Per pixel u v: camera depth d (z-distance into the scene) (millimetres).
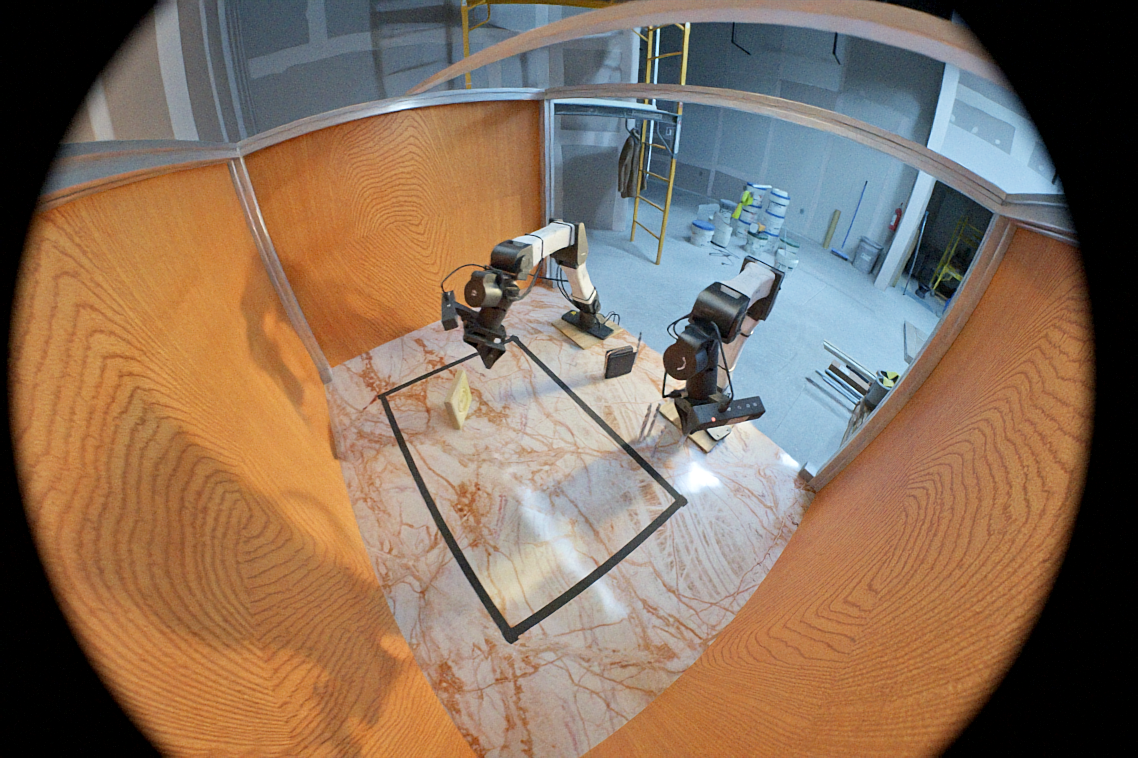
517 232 1205
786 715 146
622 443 826
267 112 1479
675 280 3082
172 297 228
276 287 730
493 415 893
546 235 695
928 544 155
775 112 411
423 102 683
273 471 379
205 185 340
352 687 233
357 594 426
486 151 927
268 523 297
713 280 3134
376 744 182
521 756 322
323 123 561
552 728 364
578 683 429
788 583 412
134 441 126
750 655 307
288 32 1134
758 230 3542
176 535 137
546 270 1364
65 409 60
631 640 486
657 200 5567
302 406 656
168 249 224
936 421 265
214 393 289
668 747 222
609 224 4008
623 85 636
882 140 283
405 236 950
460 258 1127
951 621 75
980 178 161
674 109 5669
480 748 329
